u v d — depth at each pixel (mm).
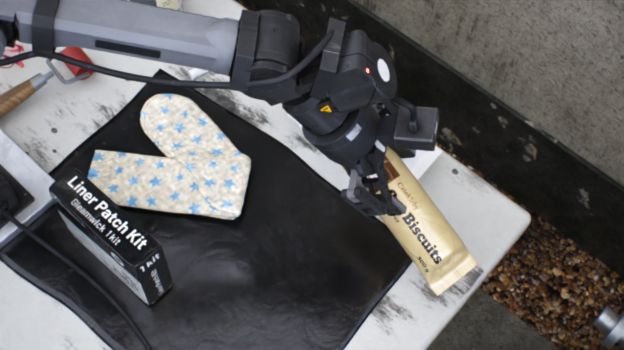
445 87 1894
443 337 1835
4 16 763
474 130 1930
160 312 1074
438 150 1180
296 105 868
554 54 1595
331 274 1106
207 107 1226
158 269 1019
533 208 1978
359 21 1951
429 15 1779
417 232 1013
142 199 1137
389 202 974
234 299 1084
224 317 1073
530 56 1647
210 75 1255
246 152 1191
